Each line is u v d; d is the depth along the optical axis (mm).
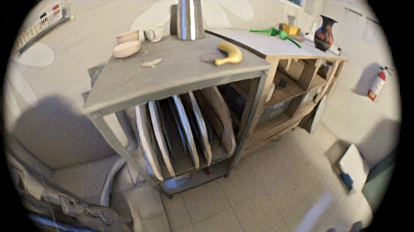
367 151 681
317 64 561
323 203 665
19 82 290
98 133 865
